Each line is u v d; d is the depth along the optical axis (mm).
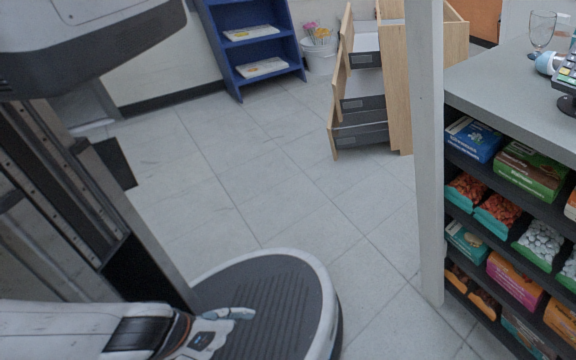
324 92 2392
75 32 353
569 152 555
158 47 1955
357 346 999
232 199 1465
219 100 2197
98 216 569
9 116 456
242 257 987
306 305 880
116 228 599
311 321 846
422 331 1047
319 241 1308
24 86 323
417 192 893
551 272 768
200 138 1829
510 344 977
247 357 770
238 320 836
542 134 590
